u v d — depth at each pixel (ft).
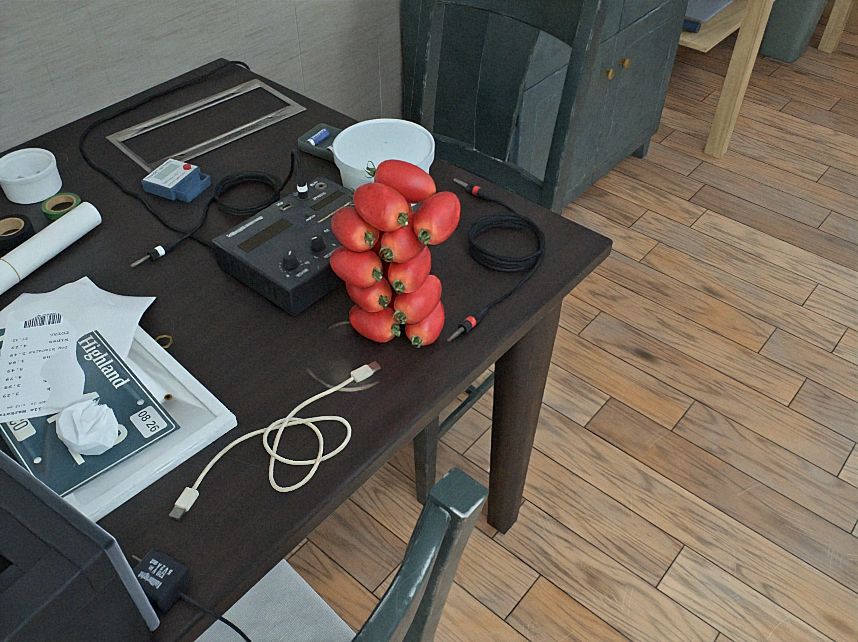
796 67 10.514
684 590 5.120
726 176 8.617
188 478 2.745
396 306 3.036
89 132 4.417
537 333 3.939
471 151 5.321
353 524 5.462
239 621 3.380
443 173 4.135
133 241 3.706
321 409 2.973
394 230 2.813
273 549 2.553
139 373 3.048
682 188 8.445
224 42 5.162
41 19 4.181
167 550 2.544
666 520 5.497
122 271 3.548
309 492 2.706
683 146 9.062
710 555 5.303
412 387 3.055
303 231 3.490
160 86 4.811
